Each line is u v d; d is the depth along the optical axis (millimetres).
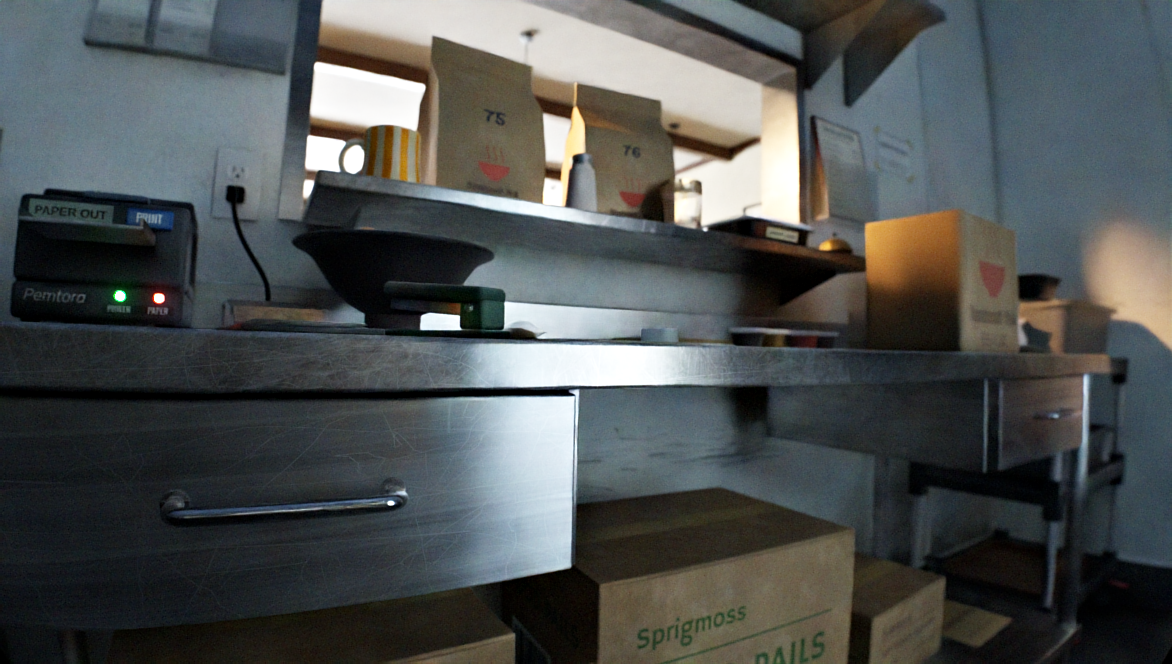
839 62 1666
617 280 1233
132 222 484
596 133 1099
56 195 505
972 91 2116
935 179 1918
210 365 336
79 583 307
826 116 1618
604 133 1107
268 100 901
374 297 698
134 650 494
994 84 2172
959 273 947
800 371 600
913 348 1009
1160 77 1627
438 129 906
